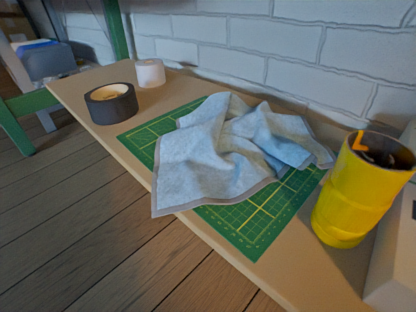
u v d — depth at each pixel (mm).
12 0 2163
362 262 187
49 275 383
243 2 436
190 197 248
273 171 280
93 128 396
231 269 391
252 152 301
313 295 168
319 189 261
